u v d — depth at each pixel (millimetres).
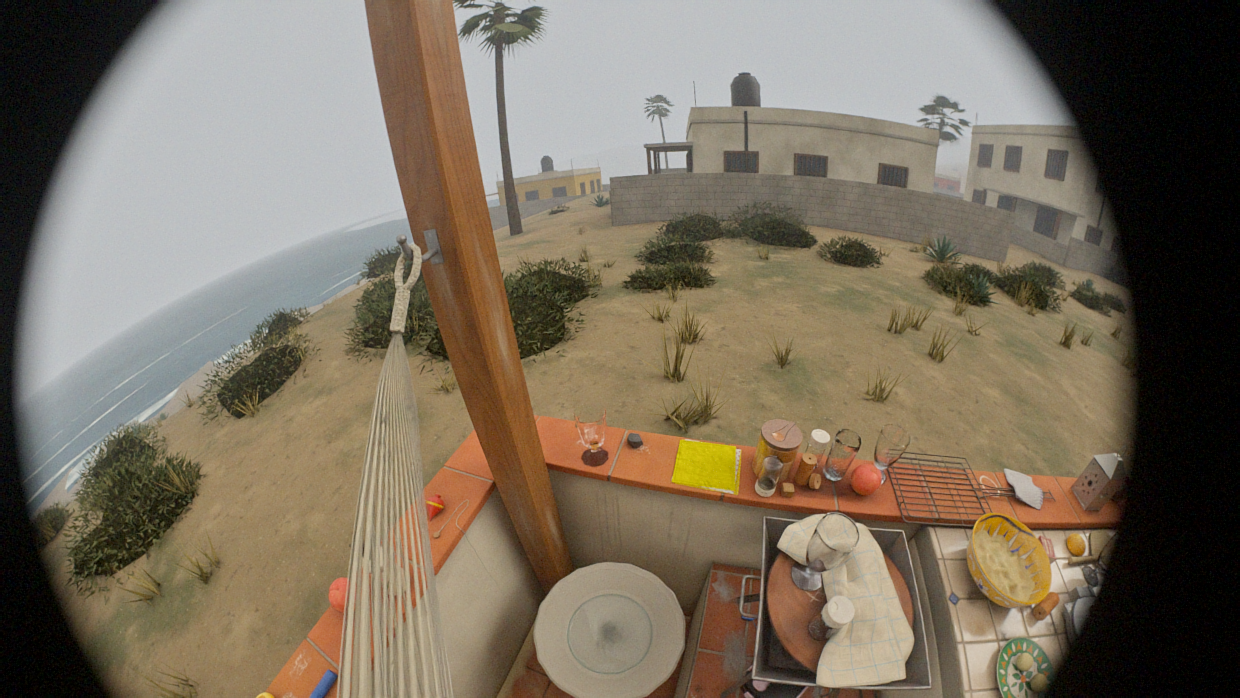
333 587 628
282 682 475
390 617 422
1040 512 472
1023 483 556
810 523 670
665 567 1162
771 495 801
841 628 445
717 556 1019
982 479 635
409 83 400
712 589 960
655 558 1148
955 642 386
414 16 336
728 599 921
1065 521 408
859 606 469
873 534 613
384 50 375
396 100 422
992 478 623
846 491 755
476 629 962
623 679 715
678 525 994
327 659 542
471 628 936
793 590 572
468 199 541
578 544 1280
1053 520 433
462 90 466
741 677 719
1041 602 316
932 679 400
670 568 1155
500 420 749
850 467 813
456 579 864
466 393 743
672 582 1211
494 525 1032
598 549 1248
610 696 661
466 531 900
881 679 366
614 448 1031
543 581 1224
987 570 442
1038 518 464
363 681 347
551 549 1053
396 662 642
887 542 599
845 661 424
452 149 481
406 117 436
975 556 448
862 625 448
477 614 966
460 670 881
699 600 1167
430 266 586
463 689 894
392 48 371
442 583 809
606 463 985
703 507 911
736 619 862
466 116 491
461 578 885
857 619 456
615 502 1038
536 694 1100
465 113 487
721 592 945
